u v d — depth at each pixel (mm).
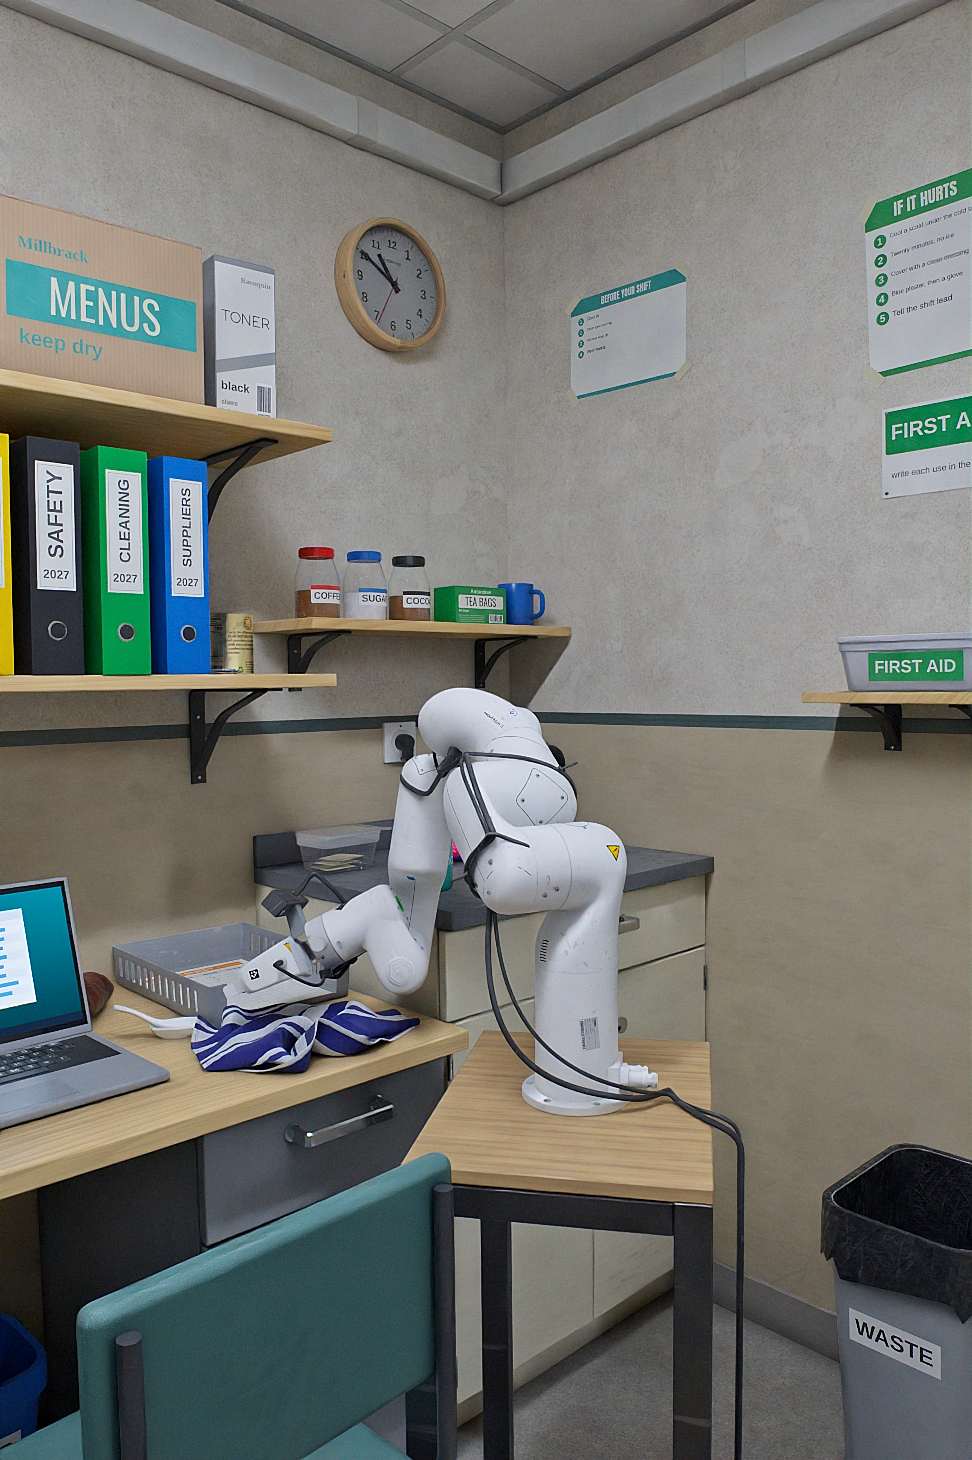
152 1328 731
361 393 2146
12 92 1659
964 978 1711
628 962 1910
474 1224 1660
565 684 2326
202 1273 763
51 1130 1193
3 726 1678
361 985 1765
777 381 1919
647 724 2166
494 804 1187
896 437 1759
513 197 2357
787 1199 1965
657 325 2108
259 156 1970
